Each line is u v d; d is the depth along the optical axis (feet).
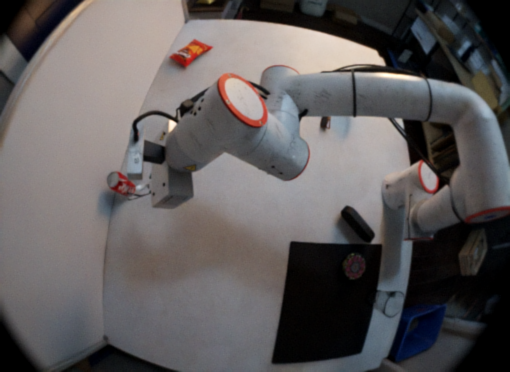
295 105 1.068
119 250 2.075
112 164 2.146
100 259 1.943
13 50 0.740
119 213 2.195
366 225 1.972
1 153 0.593
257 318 1.917
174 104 2.595
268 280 2.038
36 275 0.896
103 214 2.034
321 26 6.679
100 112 1.746
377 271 2.025
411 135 5.357
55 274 1.151
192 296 1.973
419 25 3.943
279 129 0.952
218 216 2.216
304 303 1.950
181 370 1.672
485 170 0.462
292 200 2.272
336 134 2.505
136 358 2.671
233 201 2.262
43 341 0.668
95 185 1.855
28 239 0.879
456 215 0.759
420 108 0.772
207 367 1.708
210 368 1.705
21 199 0.832
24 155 0.842
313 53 2.921
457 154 3.687
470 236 4.214
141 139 0.991
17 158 0.768
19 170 0.801
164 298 1.951
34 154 0.953
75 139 1.446
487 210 0.423
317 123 2.540
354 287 1.984
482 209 0.458
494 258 3.847
